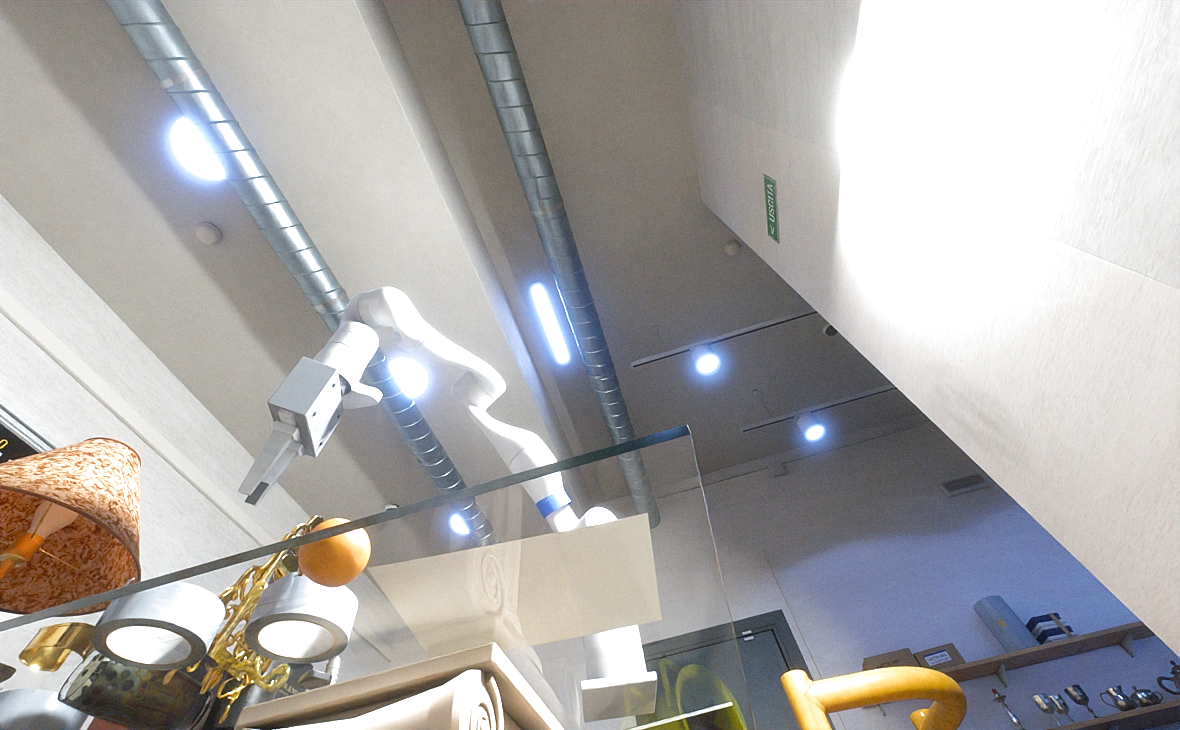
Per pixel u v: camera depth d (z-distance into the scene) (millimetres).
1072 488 959
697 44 2306
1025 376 991
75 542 962
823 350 3820
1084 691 2636
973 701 2730
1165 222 677
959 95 949
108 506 837
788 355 3811
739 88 1976
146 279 2460
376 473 3332
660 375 3789
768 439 4297
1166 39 618
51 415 2130
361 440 3163
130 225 2314
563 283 2849
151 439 2503
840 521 3751
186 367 2750
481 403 1116
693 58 2421
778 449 4380
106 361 2426
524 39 2515
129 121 2089
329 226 2411
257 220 2164
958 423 1242
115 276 2436
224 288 2526
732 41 1909
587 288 2922
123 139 2122
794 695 1415
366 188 2333
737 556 3762
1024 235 899
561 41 2536
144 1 1738
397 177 2320
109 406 2357
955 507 3591
